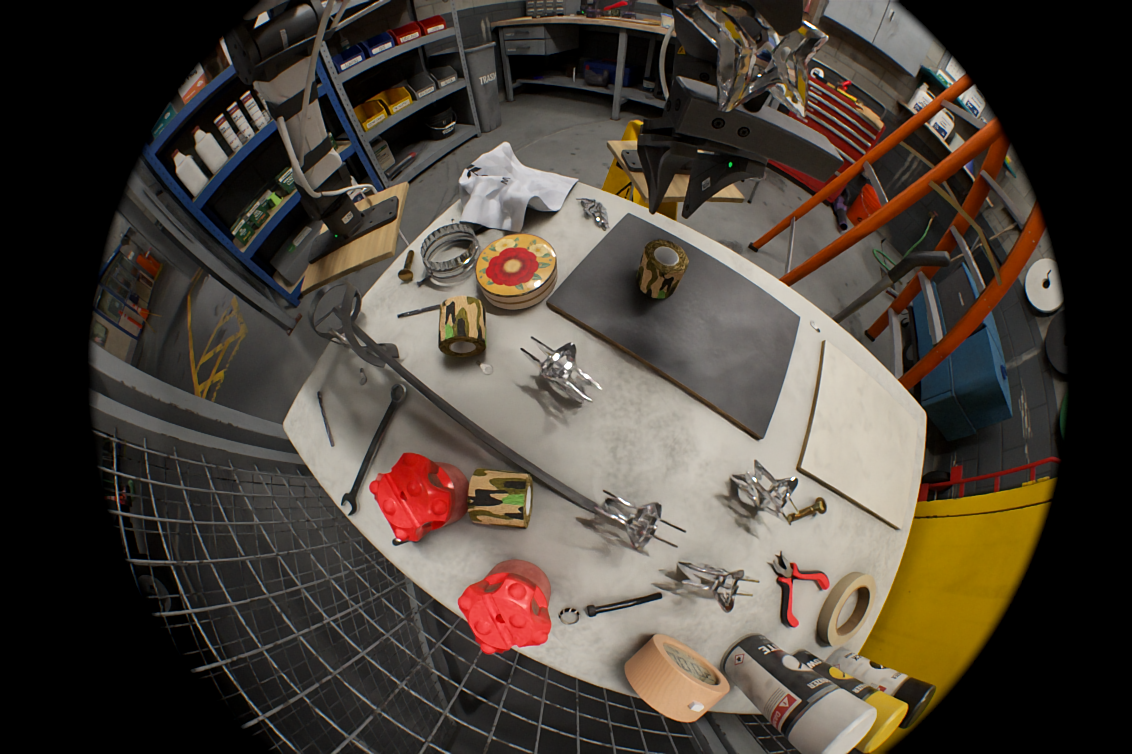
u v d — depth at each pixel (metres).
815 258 0.714
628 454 0.288
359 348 0.259
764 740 0.428
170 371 1.025
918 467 0.265
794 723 0.064
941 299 0.802
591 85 1.750
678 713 0.116
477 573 0.243
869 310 1.272
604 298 0.336
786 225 1.078
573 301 0.334
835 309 1.250
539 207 0.367
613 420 0.299
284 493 0.868
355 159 1.305
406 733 0.467
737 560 0.247
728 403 0.297
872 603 0.180
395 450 0.282
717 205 1.464
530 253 0.330
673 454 0.288
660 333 0.323
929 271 0.617
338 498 0.257
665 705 0.123
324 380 0.306
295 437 0.277
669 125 0.168
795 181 1.656
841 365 0.316
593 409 0.303
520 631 0.161
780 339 0.325
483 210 0.363
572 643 0.218
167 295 1.504
